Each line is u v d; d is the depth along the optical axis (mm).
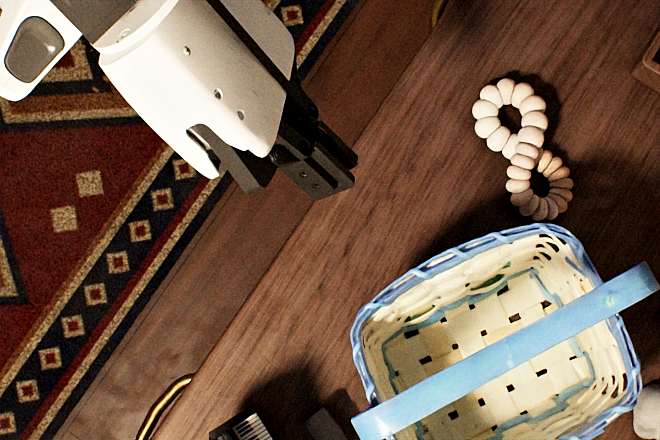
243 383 892
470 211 909
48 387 1677
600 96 920
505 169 913
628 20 928
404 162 913
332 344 896
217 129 593
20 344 1684
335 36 1746
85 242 1702
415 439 850
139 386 1682
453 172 912
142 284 1695
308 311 899
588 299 668
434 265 794
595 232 907
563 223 908
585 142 916
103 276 1696
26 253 1700
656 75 888
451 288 836
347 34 1746
